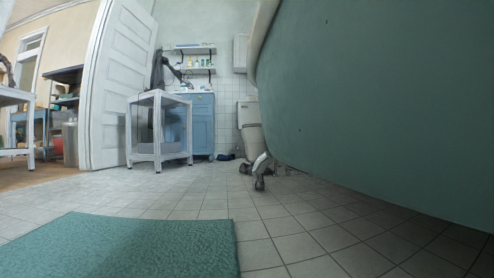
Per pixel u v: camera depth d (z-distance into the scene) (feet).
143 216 1.530
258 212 1.802
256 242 1.209
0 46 4.049
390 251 0.839
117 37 4.115
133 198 2.026
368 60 0.430
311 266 0.878
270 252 1.070
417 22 0.246
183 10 6.966
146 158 3.985
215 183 3.113
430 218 1.065
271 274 0.842
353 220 1.401
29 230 0.712
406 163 0.373
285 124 1.255
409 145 0.355
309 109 0.864
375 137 0.473
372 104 0.458
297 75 0.925
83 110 3.499
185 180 3.296
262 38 1.427
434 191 0.294
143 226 1.256
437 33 0.211
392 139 0.409
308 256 0.984
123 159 4.856
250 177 3.623
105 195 1.981
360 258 0.859
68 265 0.574
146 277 0.700
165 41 6.864
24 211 0.929
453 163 0.238
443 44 0.207
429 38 0.233
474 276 0.351
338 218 1.494
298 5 0.755
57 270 0.500
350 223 1.355
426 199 0.321
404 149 0.373
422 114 0.302
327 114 0.714
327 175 0.850
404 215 1.265
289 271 0.856
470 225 0.207
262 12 1.091
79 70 4.805
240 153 7.600
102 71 3.771
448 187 0.254
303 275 0.807
